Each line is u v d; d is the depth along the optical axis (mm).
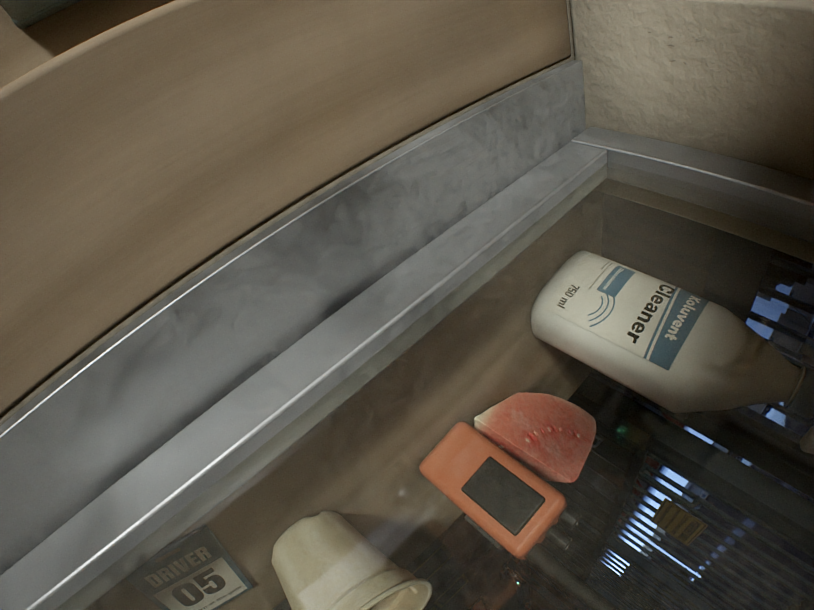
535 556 262
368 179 189
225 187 155
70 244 124
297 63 152
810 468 1125
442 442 335
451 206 230
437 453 330
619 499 2118
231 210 160
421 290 196
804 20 140
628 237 1334
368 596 211
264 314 181
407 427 304
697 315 278
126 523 138
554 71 246
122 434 156
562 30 241
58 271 124
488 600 5546
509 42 217
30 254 116
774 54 162
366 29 163
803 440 218
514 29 215
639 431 1597
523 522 268
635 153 240
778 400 243
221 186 154
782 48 156
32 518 137
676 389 263
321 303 200
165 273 152
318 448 252
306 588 226
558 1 227
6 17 216
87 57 105
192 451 159
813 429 209
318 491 268
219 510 218
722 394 251
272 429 165
